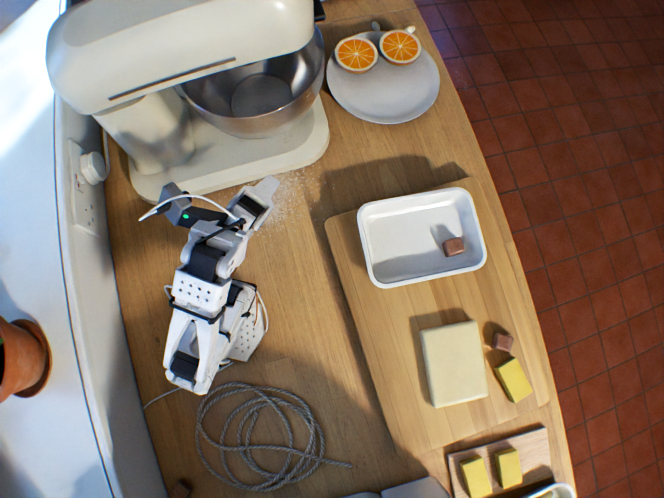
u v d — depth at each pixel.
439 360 0.636
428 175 0.748
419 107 0.758
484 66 1.799
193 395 0.679
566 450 0.654
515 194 1.682
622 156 1.720
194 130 0.726
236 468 0.656
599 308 1.591
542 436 0.649
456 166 0.751
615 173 1.703
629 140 1.737
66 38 0.423
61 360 0.523
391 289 0.681
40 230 0.558
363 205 0.672
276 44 0.496
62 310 0.536
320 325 0.701
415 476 0.652
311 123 0.727
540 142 1.728
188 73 0.497
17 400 0.511
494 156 1.714
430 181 0.746
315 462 0.659
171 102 0.630
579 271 1.621
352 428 0.669
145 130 0.597
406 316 0.673
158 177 0.711
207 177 0.711
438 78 0.764
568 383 1.536
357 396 0.679
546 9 1.880
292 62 0.709
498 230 0.729
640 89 1.796
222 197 0.742
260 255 0.723
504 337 0.643
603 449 1.479
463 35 1.832
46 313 0.535
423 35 0.806
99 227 0.684
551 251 1.637
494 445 0.649
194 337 0.551
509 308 0.674
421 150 0.757
